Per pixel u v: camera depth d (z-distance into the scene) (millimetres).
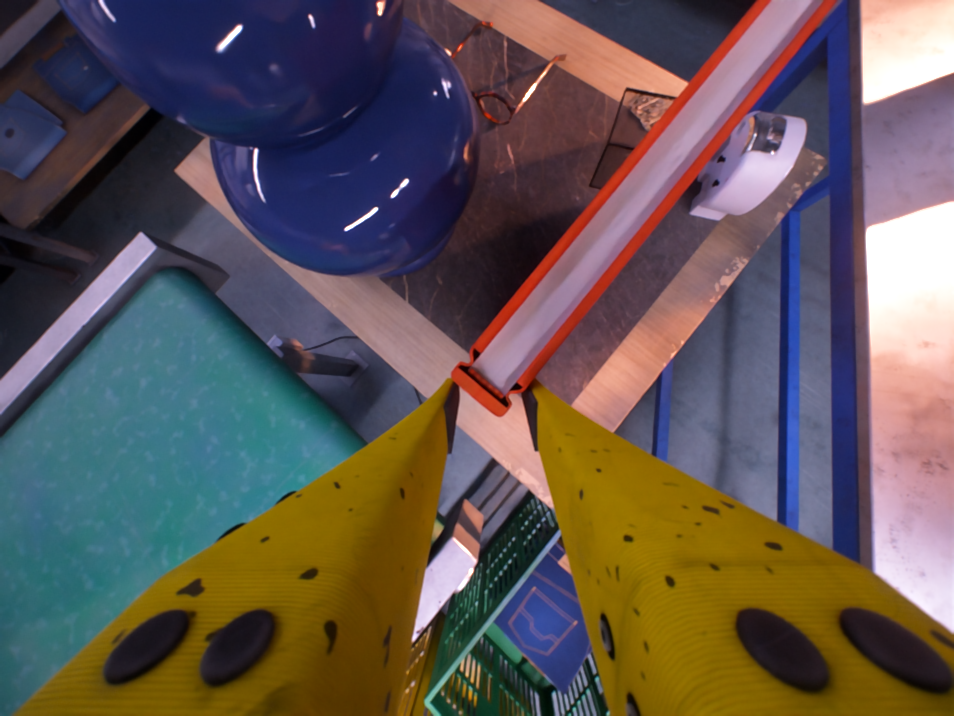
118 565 404
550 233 415
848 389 405
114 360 451
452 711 710
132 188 1428
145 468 421
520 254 414
